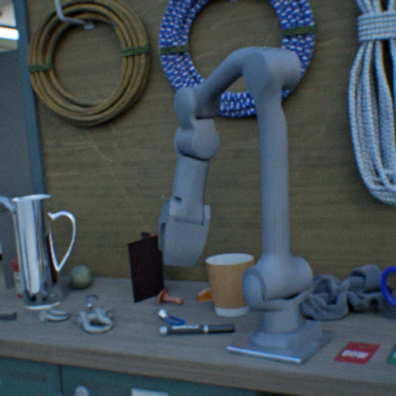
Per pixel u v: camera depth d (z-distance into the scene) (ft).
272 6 4.440
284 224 3.253
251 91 3.177
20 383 4.005
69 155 5.470
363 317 3.753
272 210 3.236
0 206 5.542
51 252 4.596
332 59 4.285
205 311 4.157
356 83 4.088
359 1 3.957
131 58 4.883
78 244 5.544
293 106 4.457
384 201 4.126
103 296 4.789
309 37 4.200
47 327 4.094
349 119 4.280
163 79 4.932
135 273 4.505
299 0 4.190
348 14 4.198
